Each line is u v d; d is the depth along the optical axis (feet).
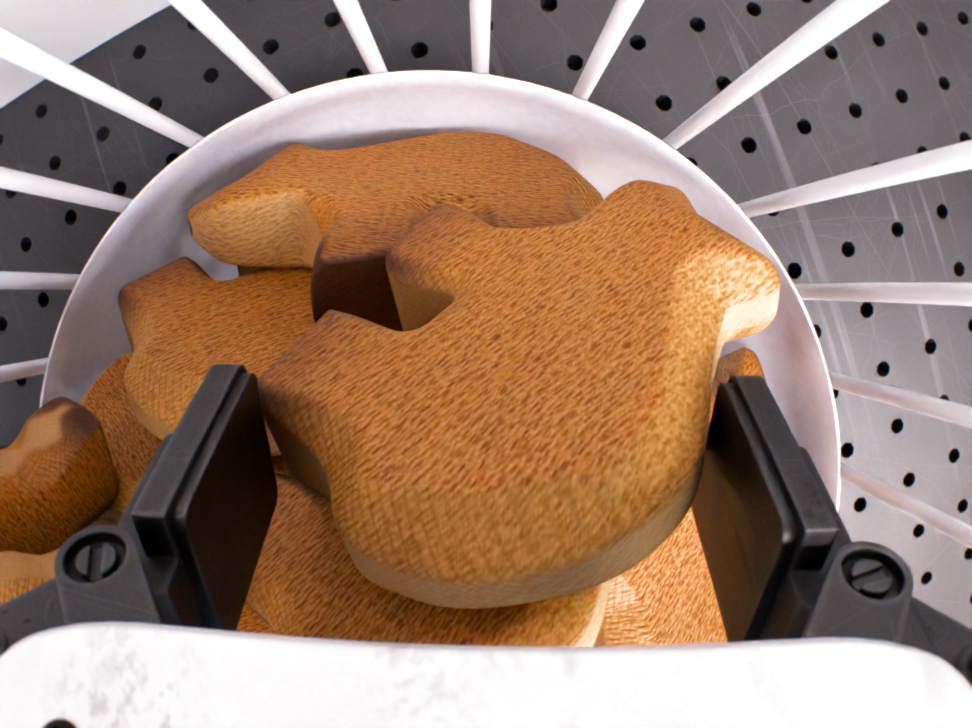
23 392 0.870
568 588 0.353
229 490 0.356
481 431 0.372
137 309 0.624
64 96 0.821
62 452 0.534
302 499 0.493
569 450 0.354
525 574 0.339
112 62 0.817
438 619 0.407
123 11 0.760
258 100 0.827
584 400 0.378
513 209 0.607
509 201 0.618
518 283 0.461
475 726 0.173
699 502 0.429
